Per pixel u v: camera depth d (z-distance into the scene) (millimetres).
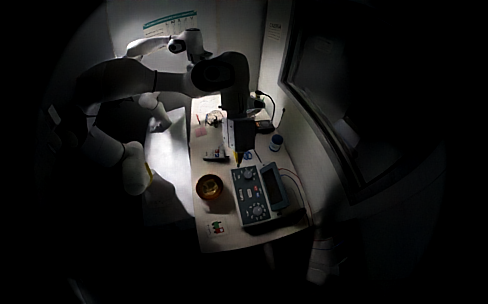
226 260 1071
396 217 159
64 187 508
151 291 742
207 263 1042
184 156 872
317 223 598
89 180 1041
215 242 555
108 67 124
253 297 849
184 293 821
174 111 1125
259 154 815
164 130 987
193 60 500
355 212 346
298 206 654
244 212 588
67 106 432
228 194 683
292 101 657
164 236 1141
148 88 265
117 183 1390
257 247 1149
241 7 490
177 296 784
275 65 717
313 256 613
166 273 921
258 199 621
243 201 612
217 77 267
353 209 358
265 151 828
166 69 827
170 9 373
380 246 192
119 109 938
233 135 352
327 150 480
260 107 372
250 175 666
